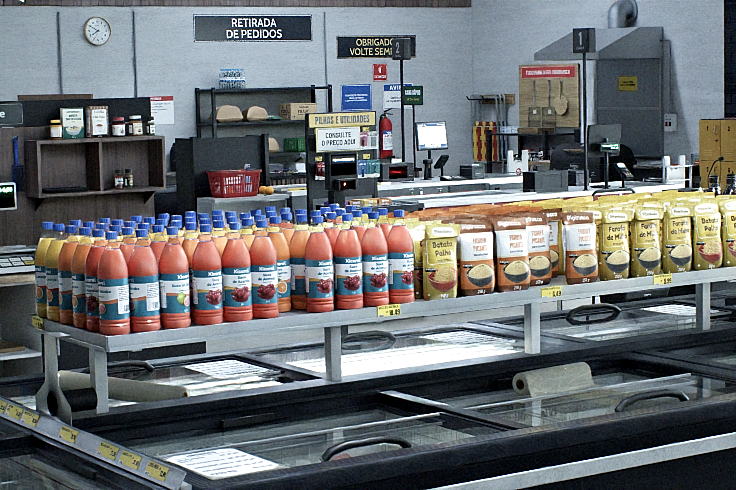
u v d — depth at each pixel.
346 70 19.296
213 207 14.083
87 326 4.873
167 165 18.141
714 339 6.354
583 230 5.696
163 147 9.154
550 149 18.578
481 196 13.171
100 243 5.059
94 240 5.080
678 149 17.398
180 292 4.871
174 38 18.082
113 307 4.764
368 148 13.112
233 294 4.980
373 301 5.255
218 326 4.924
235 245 4.979
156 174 9.233
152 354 8.770
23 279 8.327
